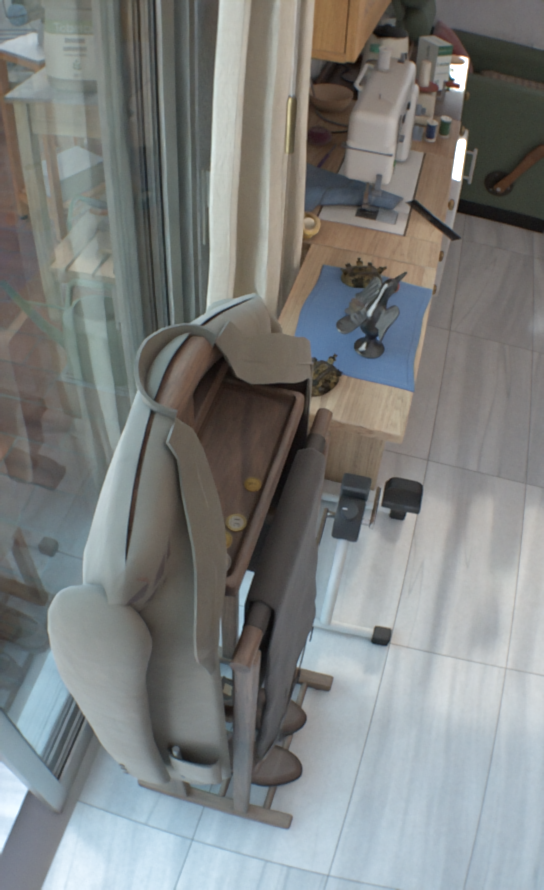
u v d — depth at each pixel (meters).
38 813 1.439
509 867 1.374
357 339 1.339
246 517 0.863
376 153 1.467
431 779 1.530
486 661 1.731
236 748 1.087
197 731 0.970
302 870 1.388
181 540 0.740
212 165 1.100
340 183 1.706
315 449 1.010
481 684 1.689
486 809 1.474
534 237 2.980
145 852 1.403
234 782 1.252
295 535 0.918
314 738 1.601
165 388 0.767
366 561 1.923
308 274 1.470
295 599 1.046
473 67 3.107
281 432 0.949
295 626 1.110
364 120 1.425
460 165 2.331
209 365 0.840
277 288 1.406
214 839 1.432
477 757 1.563
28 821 1.424
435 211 1.655
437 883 1.359
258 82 1.052
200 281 1.563
